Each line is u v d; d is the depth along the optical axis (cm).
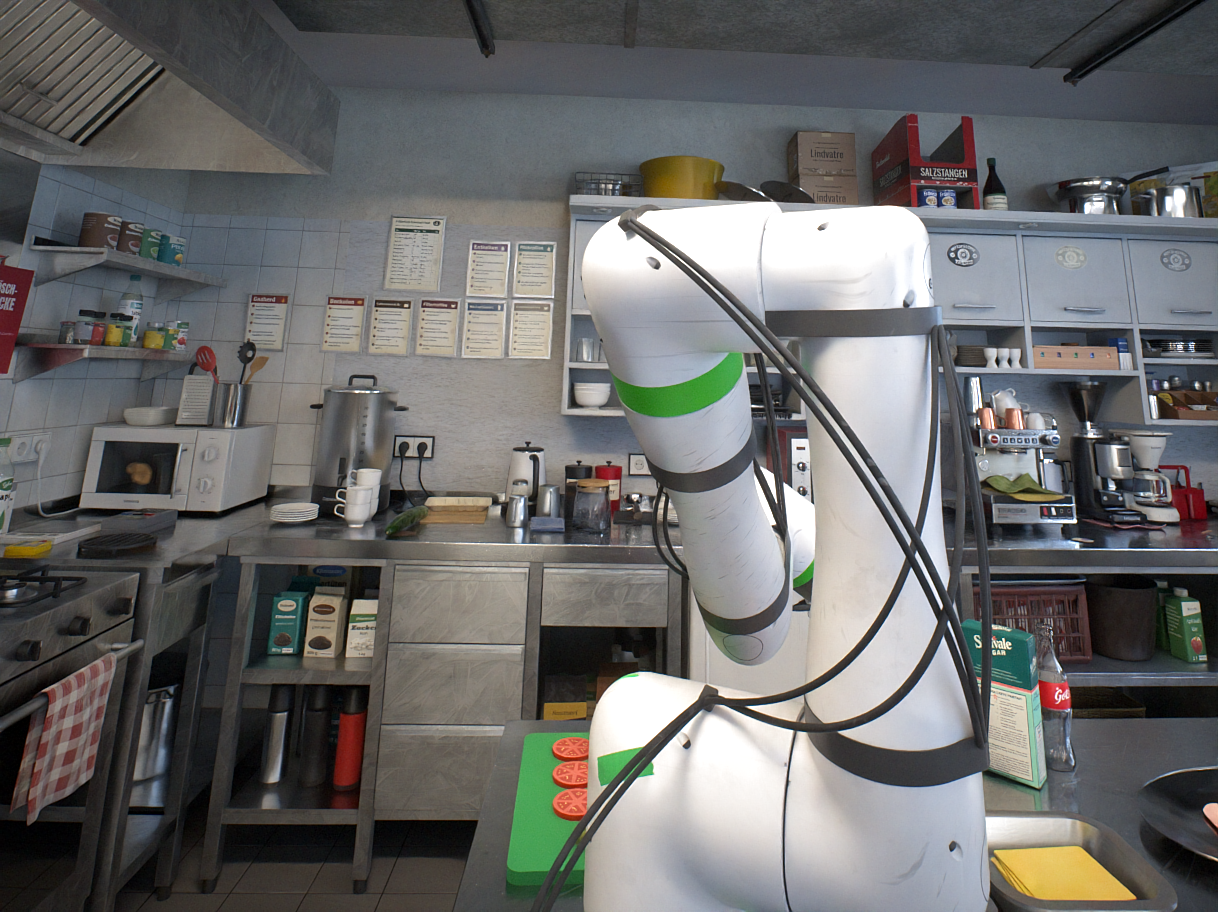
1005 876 74.1
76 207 240.2
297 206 306.0
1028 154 330.8
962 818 48.3
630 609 215.8
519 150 317.5
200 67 153.3
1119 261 289.6
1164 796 90.0
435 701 206.9
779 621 77.6
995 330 302.1
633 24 202.7
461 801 201.3
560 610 214.6
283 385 288.4
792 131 326.9
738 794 52.6
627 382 64.4
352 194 308.6
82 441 246.5
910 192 279.5
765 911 51.0
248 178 307.6
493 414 290.5
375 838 218.9
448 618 212.3
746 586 74.0
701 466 66.9
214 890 194.5
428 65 296.1
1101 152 333.2
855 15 195.1
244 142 229.4
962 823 48.2
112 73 217.8
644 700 60.0
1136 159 333.4
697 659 214.9
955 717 49.3
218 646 265.0
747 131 325.6
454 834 222.1
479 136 317.9
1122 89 301.3
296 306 296.1
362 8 197.9
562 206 312.6
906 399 52.2
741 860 51.0
